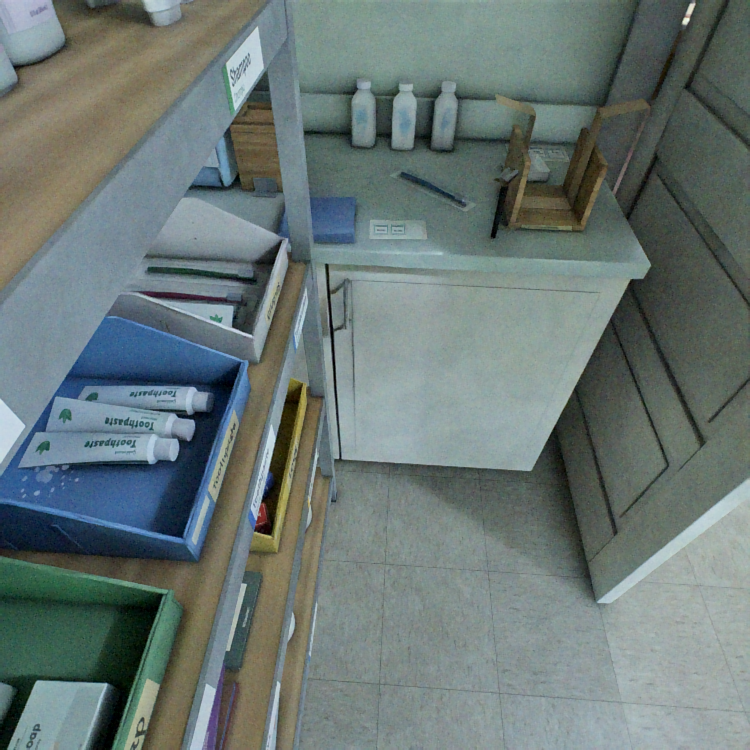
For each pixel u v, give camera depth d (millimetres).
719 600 1358
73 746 367
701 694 1208
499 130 1225
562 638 1288
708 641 1288
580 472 1493
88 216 230
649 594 1366
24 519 439
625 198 1300
